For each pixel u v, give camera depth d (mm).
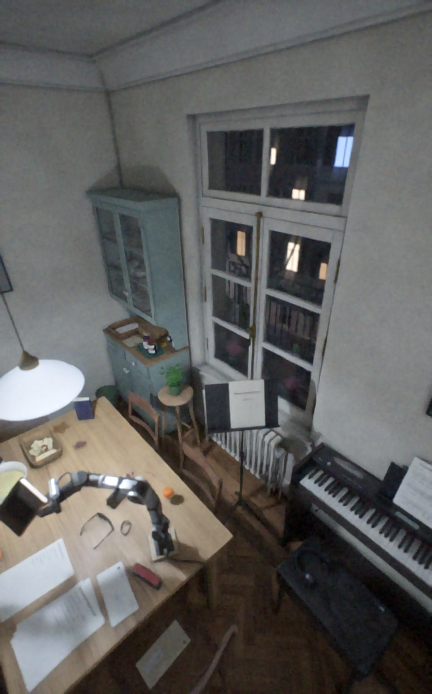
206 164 2193
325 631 1594
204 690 1183
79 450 2199
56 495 1409
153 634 1611
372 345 1677
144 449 2199
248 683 1798
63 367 1515
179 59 1901
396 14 1150
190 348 3080
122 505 1860
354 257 1582
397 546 1666
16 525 1443
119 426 2380
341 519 1809
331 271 1769
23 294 2774
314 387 2165
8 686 1257
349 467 2002
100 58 2291
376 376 1723
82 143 2630
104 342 3454
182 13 1596
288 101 1550
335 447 2131
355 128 1443
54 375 1442
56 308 2997
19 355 2944
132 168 2734
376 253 1497
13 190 2460
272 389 2035
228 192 2132
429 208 1284
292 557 1846
